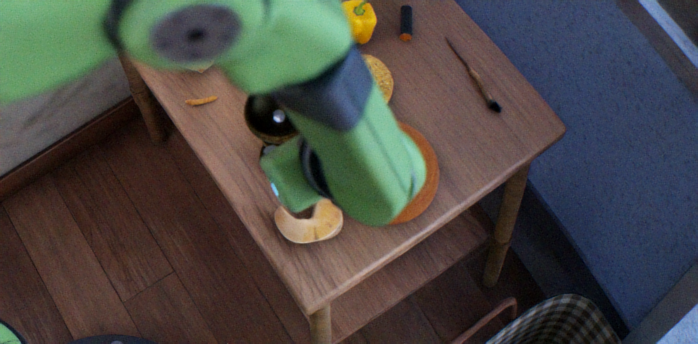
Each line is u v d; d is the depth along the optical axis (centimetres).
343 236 86.4
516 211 101.0
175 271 147.6
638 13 69.9
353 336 132.1
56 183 162.4
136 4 34.3
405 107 89.1
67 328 150.5
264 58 39.8
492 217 130.1
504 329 104.4
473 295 126.9
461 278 128.7
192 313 143.5
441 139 86.2
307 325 135.6
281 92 43.7
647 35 70.2
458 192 83.4
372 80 43.7
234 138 95.1
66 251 156.2
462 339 97.8
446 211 83.1
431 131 86.9
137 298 148.0
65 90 148.1
